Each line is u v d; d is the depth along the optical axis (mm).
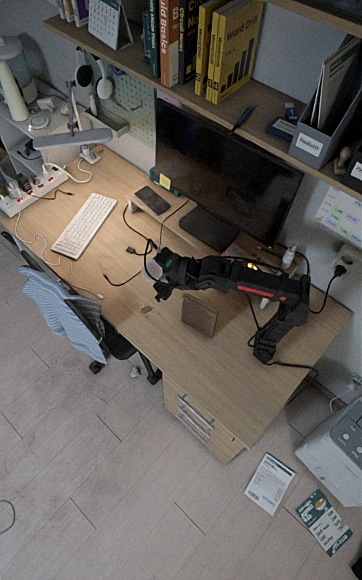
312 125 859
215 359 1326
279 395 1262
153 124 1514
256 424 1215
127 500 1747
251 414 1231
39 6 1560
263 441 1873
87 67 1527
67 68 1709
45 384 2025
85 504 1740
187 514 1718
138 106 1506
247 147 1105
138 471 1808
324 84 781
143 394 1994
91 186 1757
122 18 1127
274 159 1074
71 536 1678
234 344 1354
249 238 1464
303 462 1778
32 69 1934
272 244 1281
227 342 1359
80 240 1578
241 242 1455
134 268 1523
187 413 1629
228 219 1350
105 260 1544
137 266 1528
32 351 2120
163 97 1395
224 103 1026
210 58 942
